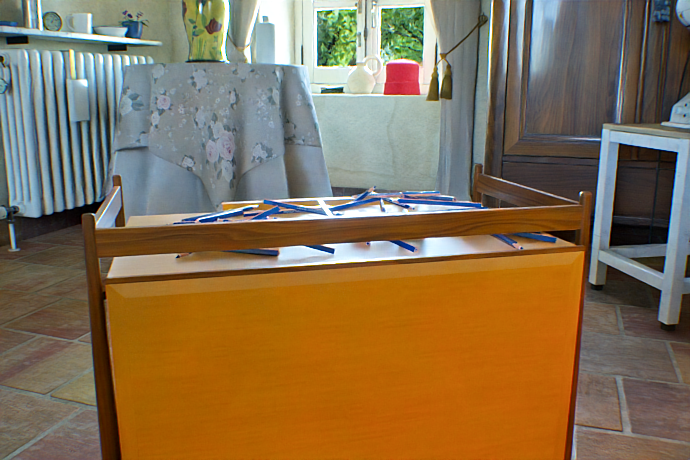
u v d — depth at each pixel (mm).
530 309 650
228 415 590
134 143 2467
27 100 2358
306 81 2620
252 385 590
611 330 1653
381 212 835
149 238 555
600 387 1336
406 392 634
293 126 2563
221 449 596
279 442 610
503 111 2417
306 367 600
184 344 564
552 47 2321
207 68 2319
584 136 2348
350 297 595
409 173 3190
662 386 1337
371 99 3175
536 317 654
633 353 1507
